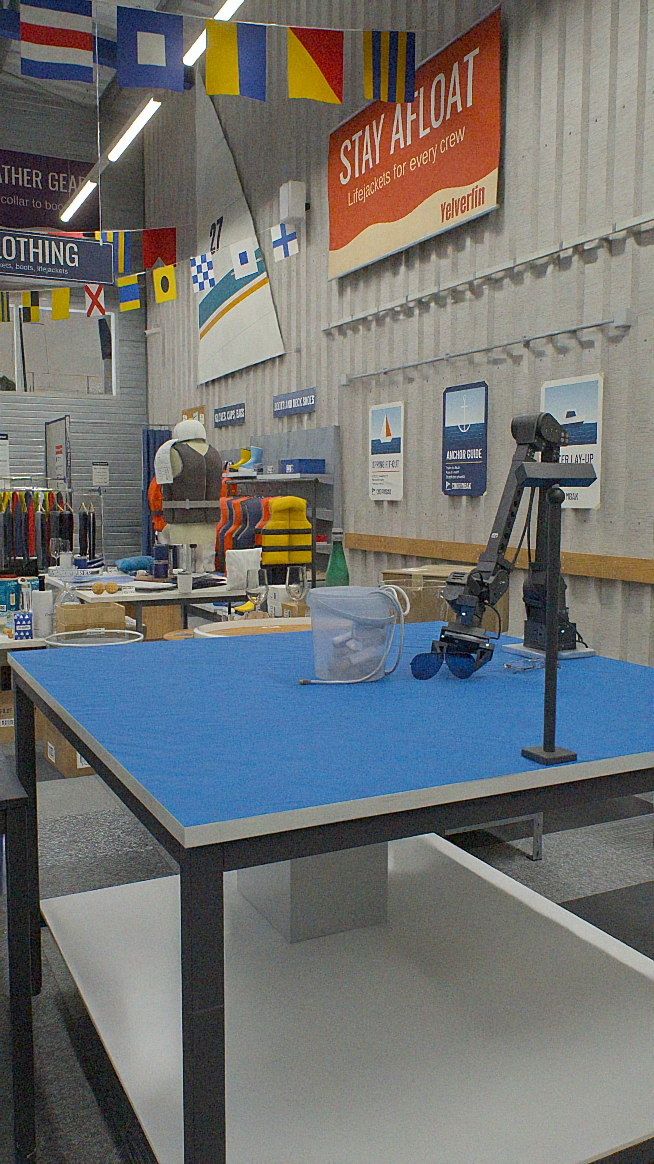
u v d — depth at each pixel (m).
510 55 5.501
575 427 5.134
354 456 7.478
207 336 10.180
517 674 2.118
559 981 2.073
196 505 5.591
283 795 1.277
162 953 2.196
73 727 1.715
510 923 2.350
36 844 2.420
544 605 2.300
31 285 11.790
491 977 2.090
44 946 2.719
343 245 7.289
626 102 4.754
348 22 7.207
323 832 1.255
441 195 6.087
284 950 2.211
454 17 5.979
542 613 2.350
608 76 4.812
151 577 5.836
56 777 4.314
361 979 2.080
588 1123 1.608
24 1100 1.785
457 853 2.802
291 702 1.836
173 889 2.547
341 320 7.438
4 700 5.223
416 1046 1.830
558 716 1.726
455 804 1.347
